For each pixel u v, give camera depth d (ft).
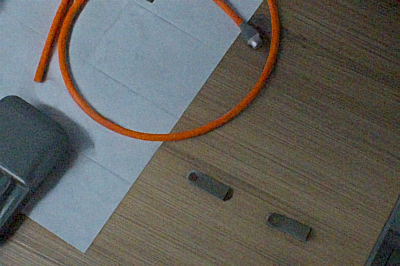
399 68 3.427
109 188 3.341
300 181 3.322
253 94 3.397
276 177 3.330
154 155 3.370
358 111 3.387
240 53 3.467
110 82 3.454
